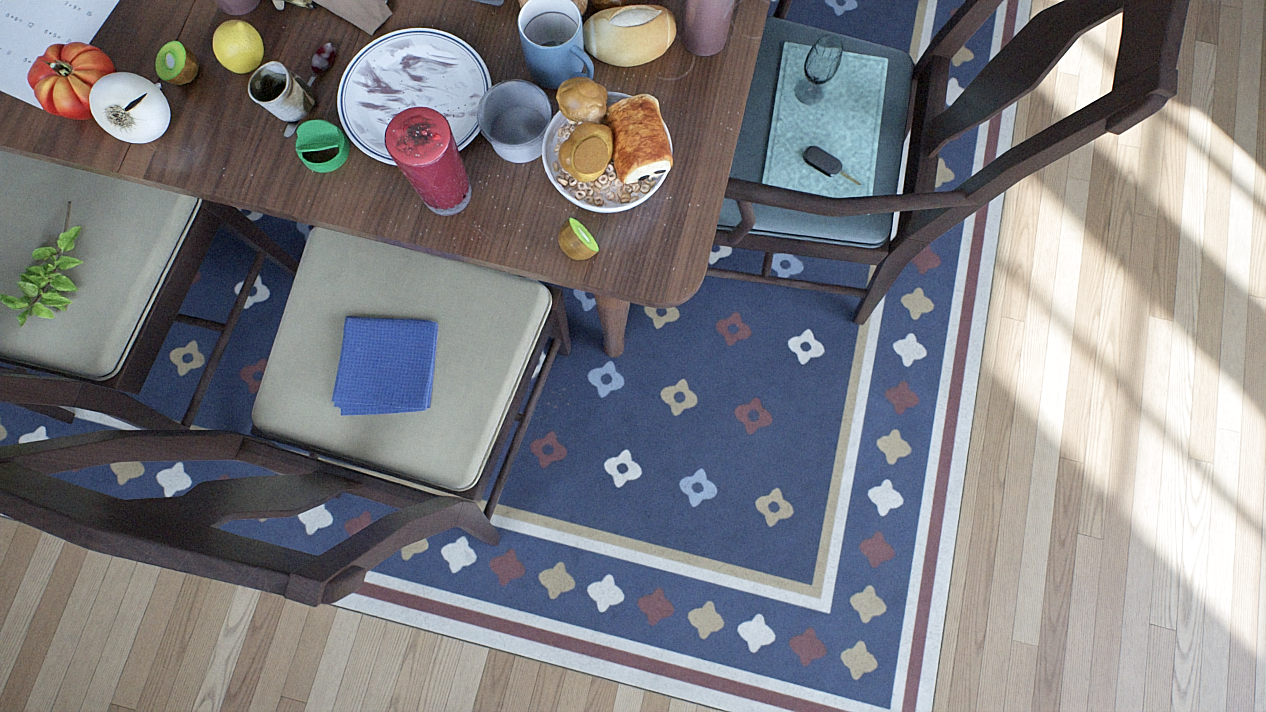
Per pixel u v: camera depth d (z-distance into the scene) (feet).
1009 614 5.215
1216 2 6.389
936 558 5.282
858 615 5.189
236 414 5.483
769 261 5.169
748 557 5.273
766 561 5.268
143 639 5.135
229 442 3.707
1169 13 2.613
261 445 3.819
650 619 5.172
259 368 5.564
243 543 2.305
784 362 5.604
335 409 3.957
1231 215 5.929
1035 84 3.351
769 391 5.552
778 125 4.351
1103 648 5.168
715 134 3.288
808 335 5.654
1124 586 5.265
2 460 2.406
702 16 3.119
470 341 4.049
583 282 3.125
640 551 5.277
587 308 5.691
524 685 5.084
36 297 4.090
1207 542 5.339
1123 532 5.351
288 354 4.025
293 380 3.992
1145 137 6.084
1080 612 5.222
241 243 5.794
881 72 4.438
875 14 6.315
